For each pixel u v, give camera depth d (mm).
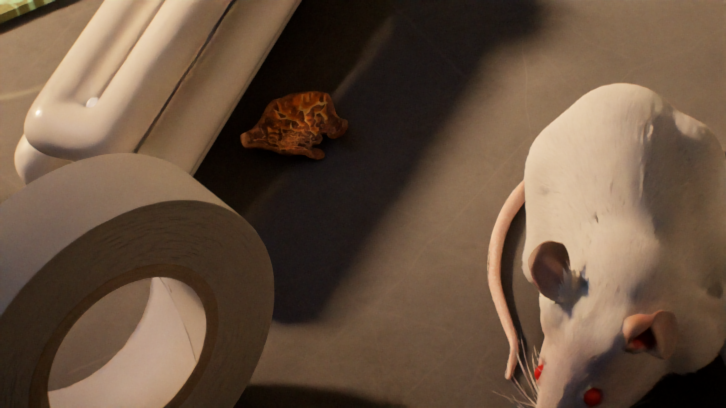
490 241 442
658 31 482
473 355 422
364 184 462
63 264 363
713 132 456
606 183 404
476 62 485
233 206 464
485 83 479
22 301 361
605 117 412
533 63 482
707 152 414
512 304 430
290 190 465
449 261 441
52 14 525
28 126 442
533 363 405
